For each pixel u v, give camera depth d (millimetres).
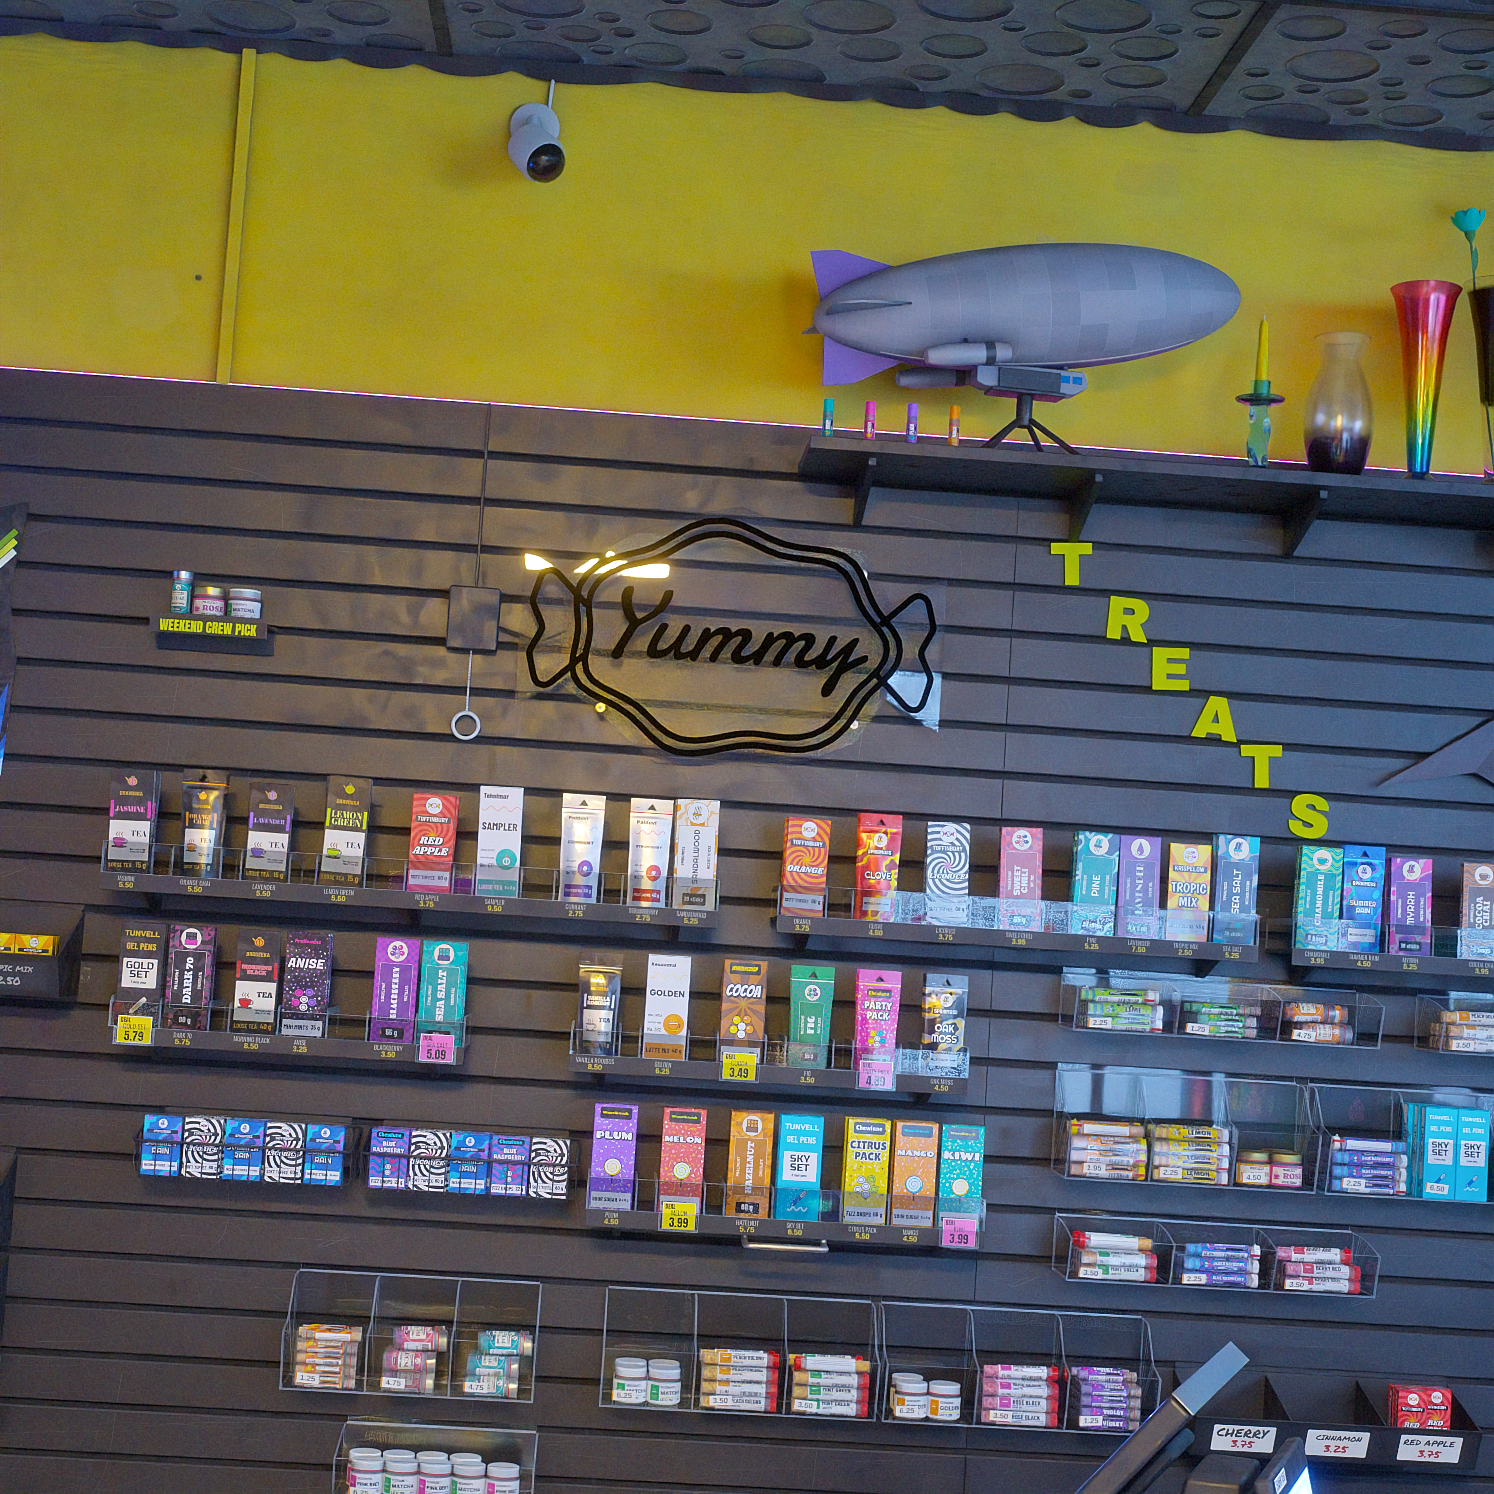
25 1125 3958
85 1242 3950
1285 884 4094
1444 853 4128
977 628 4114
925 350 3875
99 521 4050
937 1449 4013
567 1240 3990
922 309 3889
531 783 4040
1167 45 3883
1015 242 4169
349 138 4122
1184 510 4131
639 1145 4007
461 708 4043
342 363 4094
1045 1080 4049
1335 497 3982
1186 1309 4034
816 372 4135
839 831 4061
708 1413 3982
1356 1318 4048
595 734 4052
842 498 4102
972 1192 3866
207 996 3825
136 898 3993
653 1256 3995
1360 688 4124
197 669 4027
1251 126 4191
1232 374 4172
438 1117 3993
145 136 4104
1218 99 4097
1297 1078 4087
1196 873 3921
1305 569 4134
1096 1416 3880
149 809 3841
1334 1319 4046
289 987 3833
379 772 4029
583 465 4085
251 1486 3936
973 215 4169
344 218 4112
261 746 4022
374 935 4009
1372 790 4113
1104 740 4095
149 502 4041
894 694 4020
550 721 4049
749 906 4045
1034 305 3904
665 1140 3846
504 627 4057
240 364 4085
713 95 4160
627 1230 3996
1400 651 4133
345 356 4095
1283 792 4121
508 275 4120
